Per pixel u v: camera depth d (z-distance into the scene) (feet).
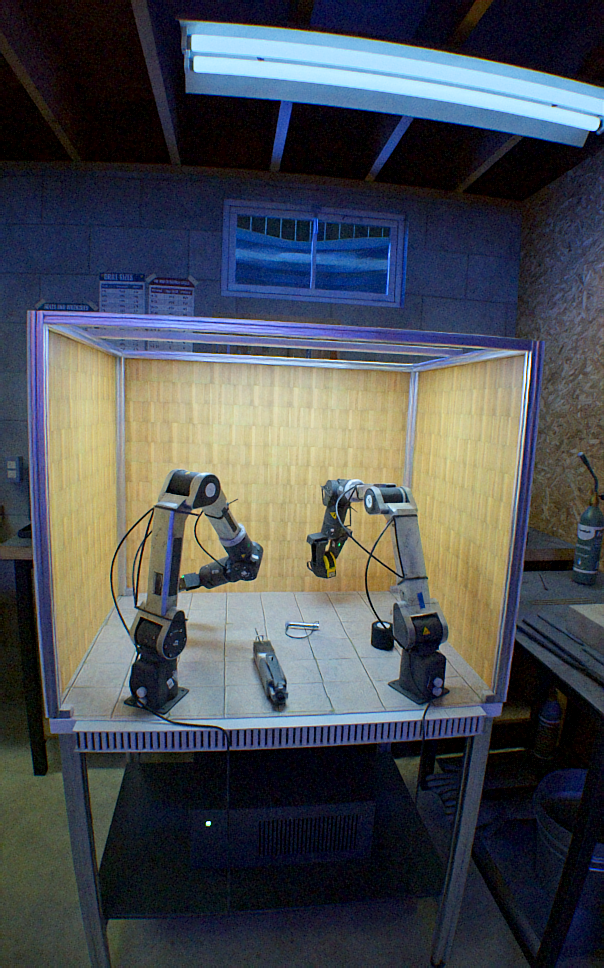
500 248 7.497
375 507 3.639
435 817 5.400
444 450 4.311
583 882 3.080
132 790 4.633
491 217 7.410
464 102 4.503
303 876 3.792
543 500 6.952
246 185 6.919
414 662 3.314
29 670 5.494
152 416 4.710
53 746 6.253
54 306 6.834
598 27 3.919
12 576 7.302
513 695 7.067
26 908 3.956
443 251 7.399
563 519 6.500
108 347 4.054
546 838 3.915
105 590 4.334
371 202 7.165
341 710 3.145
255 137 7.149
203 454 4.824
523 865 4.265
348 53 3.986
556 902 3.188
